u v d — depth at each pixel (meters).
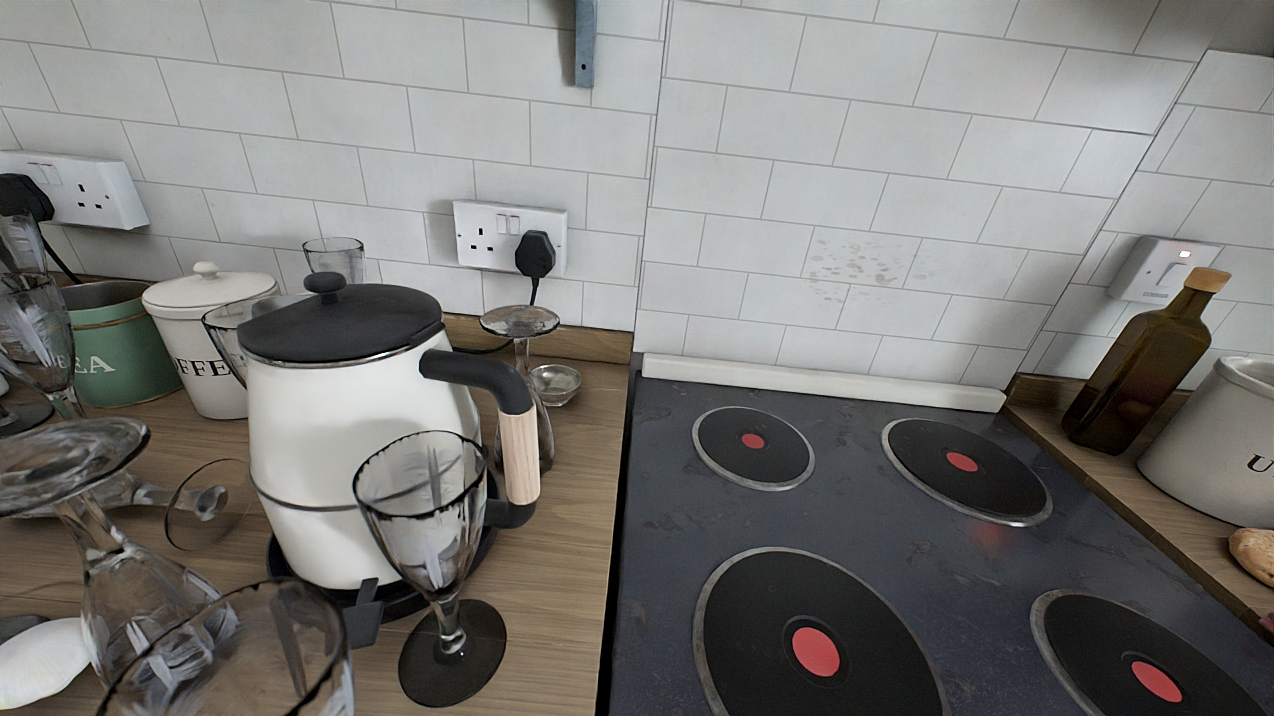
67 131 0.585
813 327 0.687
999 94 0.534
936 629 0.386
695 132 0.564
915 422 0.657
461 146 0.579
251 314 0.305
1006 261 0.630
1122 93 0.530
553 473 0.492
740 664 0.337
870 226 0.612
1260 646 0.403
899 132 0.557
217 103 0.564
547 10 0.508
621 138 0.569
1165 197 0.584
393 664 0.314
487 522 0.357
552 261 0.592
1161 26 0.499
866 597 0.398
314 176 0.602
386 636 0.329
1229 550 0.487
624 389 0.655
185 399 0.537
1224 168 0.565
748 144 0.568
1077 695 0.346
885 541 0.466
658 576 0.404
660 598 0.385
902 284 0.650
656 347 0.712
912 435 0.627
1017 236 0.613
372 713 0.288
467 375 0.292
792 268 0.644
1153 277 0.609
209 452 0.468
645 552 0.424
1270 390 0.484
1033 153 0.564
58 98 0.566
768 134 0.562
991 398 0.704
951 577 0.435
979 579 0.436
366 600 0.311
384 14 0.515
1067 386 0.712
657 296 0.671
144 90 0.559
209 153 0.592
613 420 0.587
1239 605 0.437
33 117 0.578
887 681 0.337
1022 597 0.423
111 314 0.478
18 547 0.359
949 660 0.364
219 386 0.490
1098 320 0.668
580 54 0.513
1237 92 0.527
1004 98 0.536
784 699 0.320
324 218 0.629
